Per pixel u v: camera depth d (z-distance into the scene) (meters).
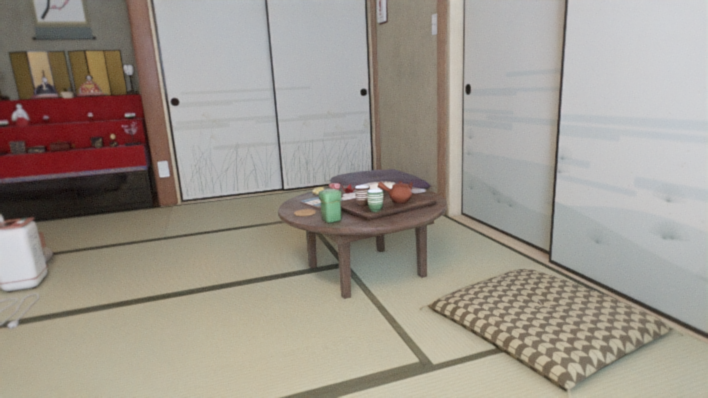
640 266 1.618
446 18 2.612
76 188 3.287
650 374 1.270
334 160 3.909
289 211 1.907
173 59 3.351
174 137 3.473
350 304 1.767
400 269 2.081
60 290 2.030
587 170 1.793
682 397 1.174
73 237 2.813
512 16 2.196
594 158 1.753
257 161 3.724
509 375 1.295
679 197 1.451
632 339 1.353
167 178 3.446
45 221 3.225
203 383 1.326
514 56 2.219
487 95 2.469
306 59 3.639
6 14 3.433
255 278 2.058
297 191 3.797
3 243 1.967
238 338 1.560
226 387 1.303
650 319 1.444
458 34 2.611
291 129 3.725
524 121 2.208
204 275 2.120
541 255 2.157
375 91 3.800
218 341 1.547
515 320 1.455
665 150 1.476
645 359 1.338
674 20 1.396
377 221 1.705
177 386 1.318
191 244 2.572
